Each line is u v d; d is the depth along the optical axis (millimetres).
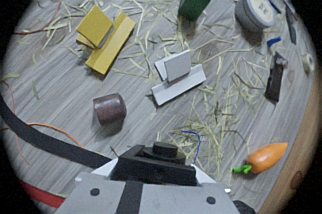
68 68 195
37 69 182
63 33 196
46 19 189
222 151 257
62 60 193
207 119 253
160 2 245
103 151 200
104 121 173
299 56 367
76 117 193
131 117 215
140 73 225
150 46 233
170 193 91
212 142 251
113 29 204
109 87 209
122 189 91
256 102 291
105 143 202
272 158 239
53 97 186
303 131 318
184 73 221
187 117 242
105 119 172
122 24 211
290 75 340
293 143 325
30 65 179
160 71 229
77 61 199
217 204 83
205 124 249
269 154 242
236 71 280
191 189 97
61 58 193
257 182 278
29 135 167
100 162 191
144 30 232
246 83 286
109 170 131
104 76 209
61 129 186
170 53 241
